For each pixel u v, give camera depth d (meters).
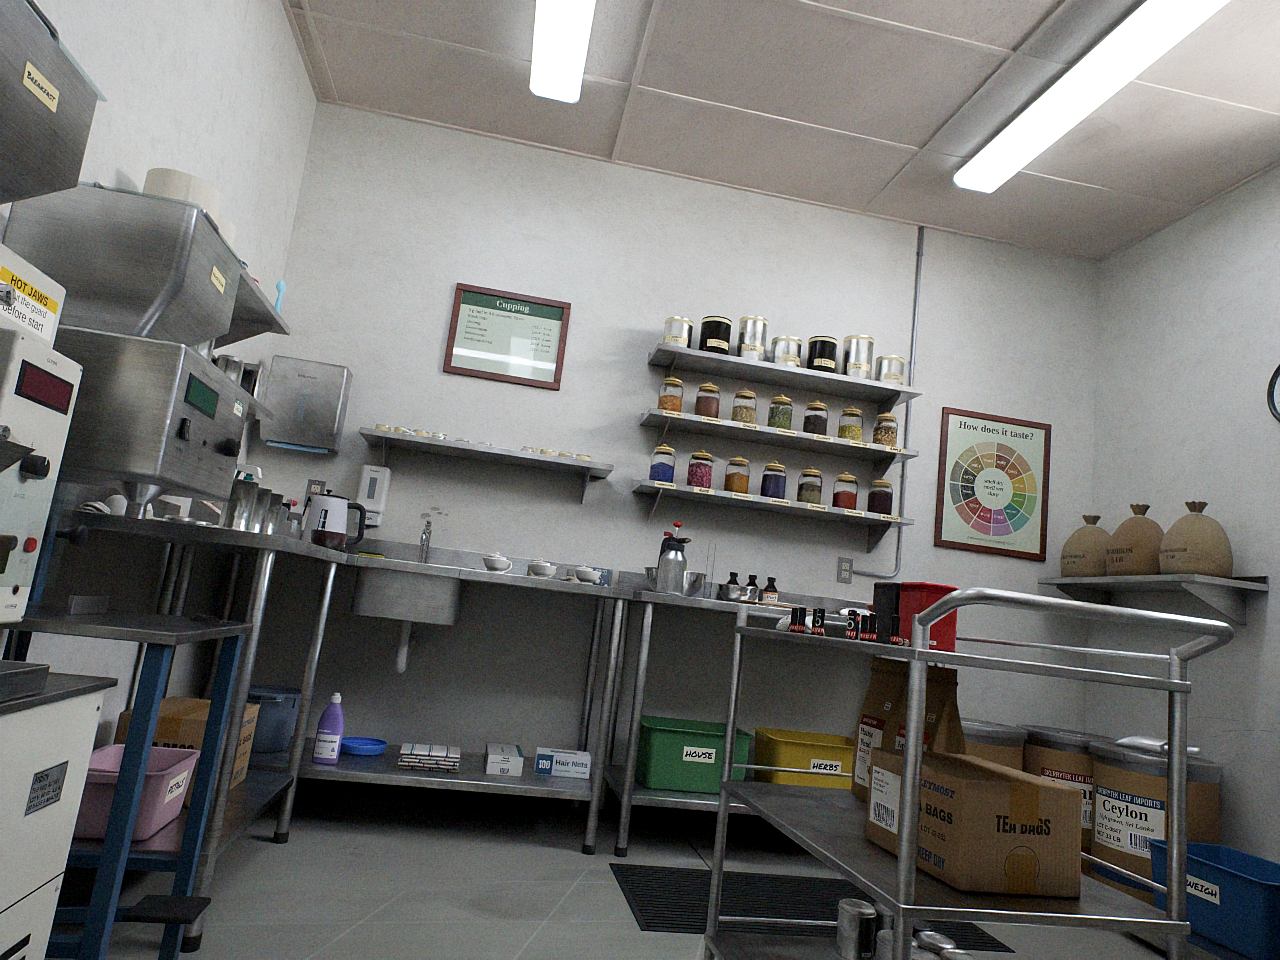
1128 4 2.550
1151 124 3.086
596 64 3.113
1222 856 2.745
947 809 1.176
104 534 2.226
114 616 1.552
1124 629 3.652
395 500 3.398
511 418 3.528
